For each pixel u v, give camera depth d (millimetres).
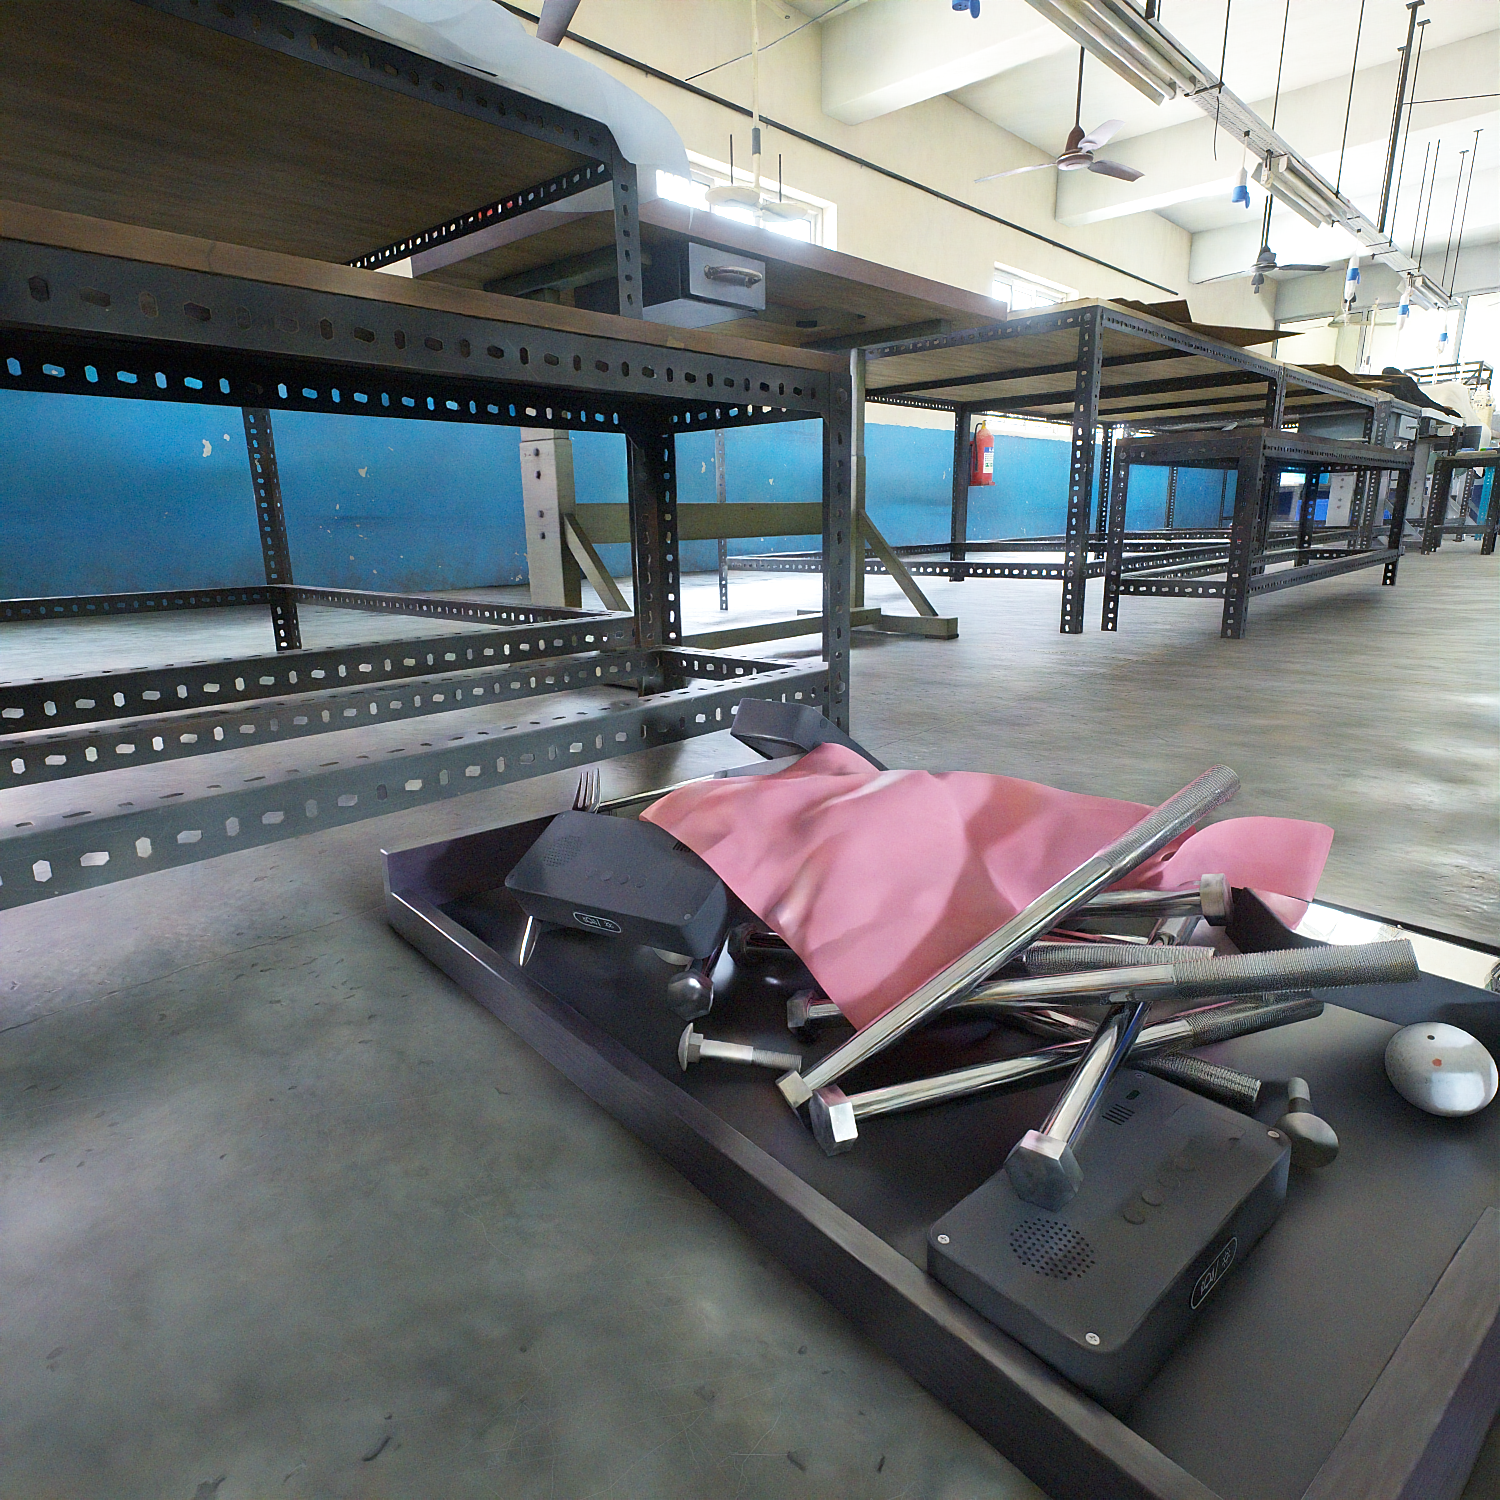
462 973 620
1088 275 8486
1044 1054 452
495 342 708
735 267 1512
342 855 880
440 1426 325
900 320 2157
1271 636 2216
